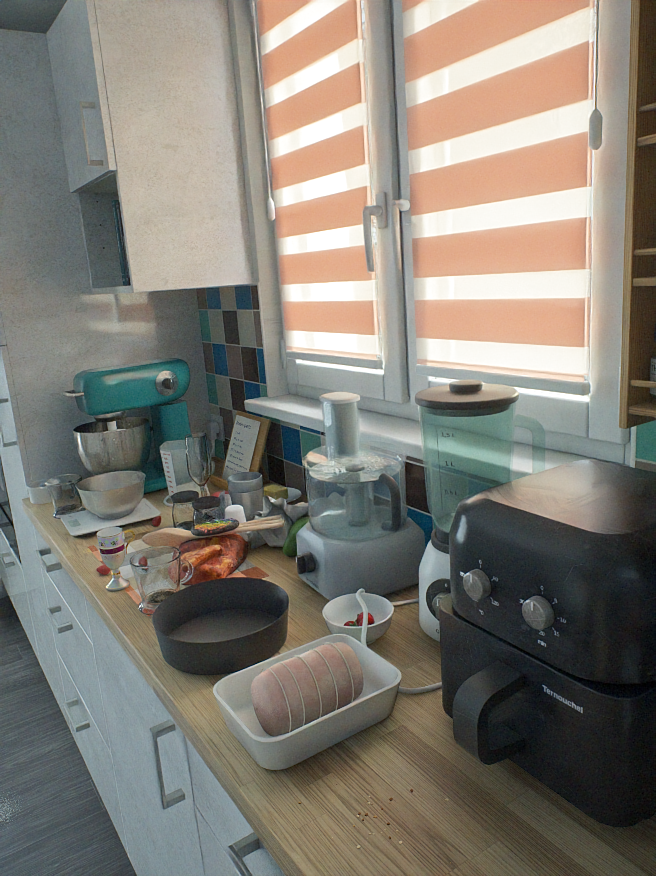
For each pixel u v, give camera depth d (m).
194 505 1.533
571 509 0.725
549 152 1.012
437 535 1.055
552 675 0.689
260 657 1.038
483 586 0.734
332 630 1.060
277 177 1.665
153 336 2.119
